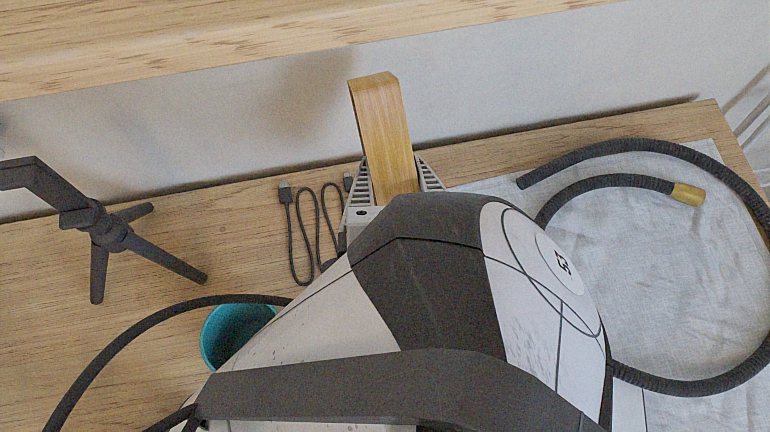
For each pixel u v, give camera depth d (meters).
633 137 0.697
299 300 0.190
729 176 0.656
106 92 0.505
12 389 0.580
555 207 0.641
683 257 0.632
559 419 0.118
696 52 0.642
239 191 0.670
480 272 0.144
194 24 0.186
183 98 0.534
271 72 0.525
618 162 0.682
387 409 0.121
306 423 0.162
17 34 0.184
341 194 0.664
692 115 0.710
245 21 0.186
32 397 0.576
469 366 0.118
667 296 0.614
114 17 0.187
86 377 0.161
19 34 0.184
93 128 0.549
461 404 0.112
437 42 0.533
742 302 0.611
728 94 0.758
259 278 0.626
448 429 0.112
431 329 0.132
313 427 0.160
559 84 0.647
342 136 0.658
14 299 0.618
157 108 0.541
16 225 0.654
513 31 0.540
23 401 0.575
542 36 0.557
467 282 0.141
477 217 0.161
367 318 0.153
